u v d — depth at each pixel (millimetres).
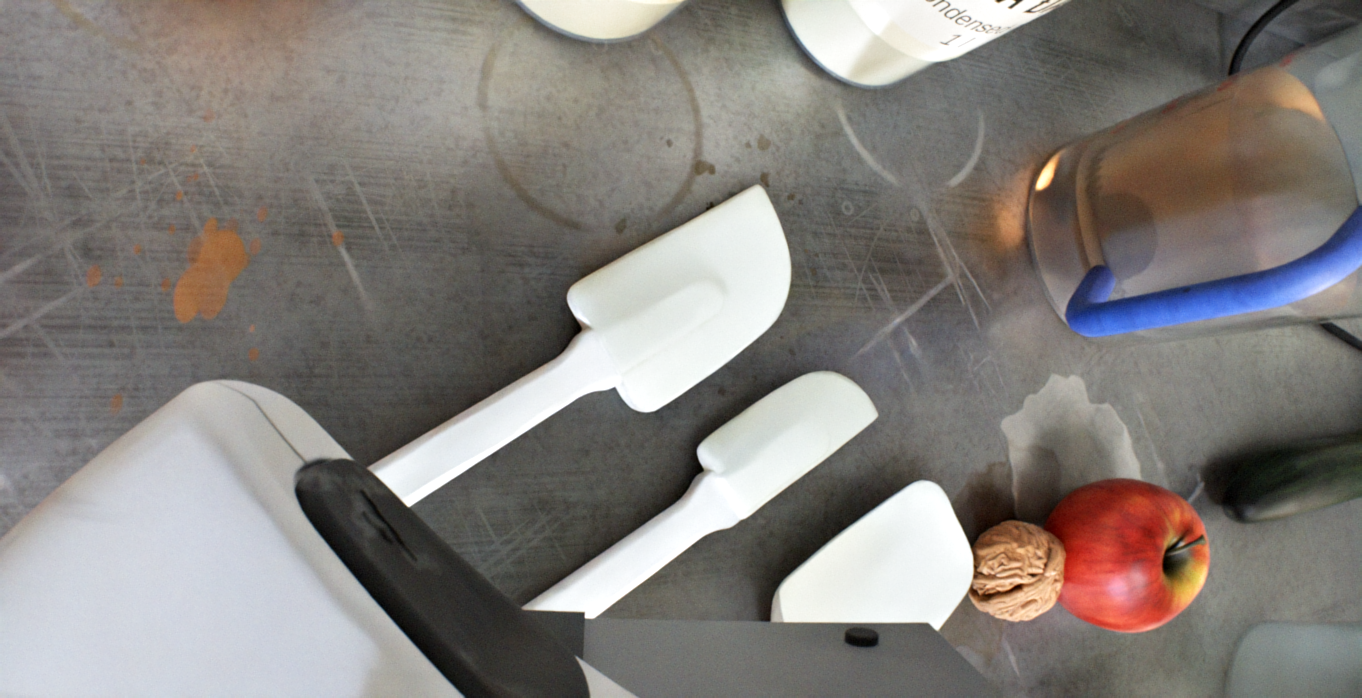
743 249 366
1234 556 503
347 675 68
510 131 337
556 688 80
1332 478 493
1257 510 473
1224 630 492
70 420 263
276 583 69
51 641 70
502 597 91
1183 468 489
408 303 314
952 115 438
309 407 295
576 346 329
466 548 313
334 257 304
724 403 364
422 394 312
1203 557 394
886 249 410
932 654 171
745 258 366
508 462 323
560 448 332
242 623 69
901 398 404
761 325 367
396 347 310
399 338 311
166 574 70
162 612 70
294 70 305
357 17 316
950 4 340
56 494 75
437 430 306
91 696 69
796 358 382
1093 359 464
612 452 341
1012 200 450
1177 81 530
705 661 164
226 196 291
